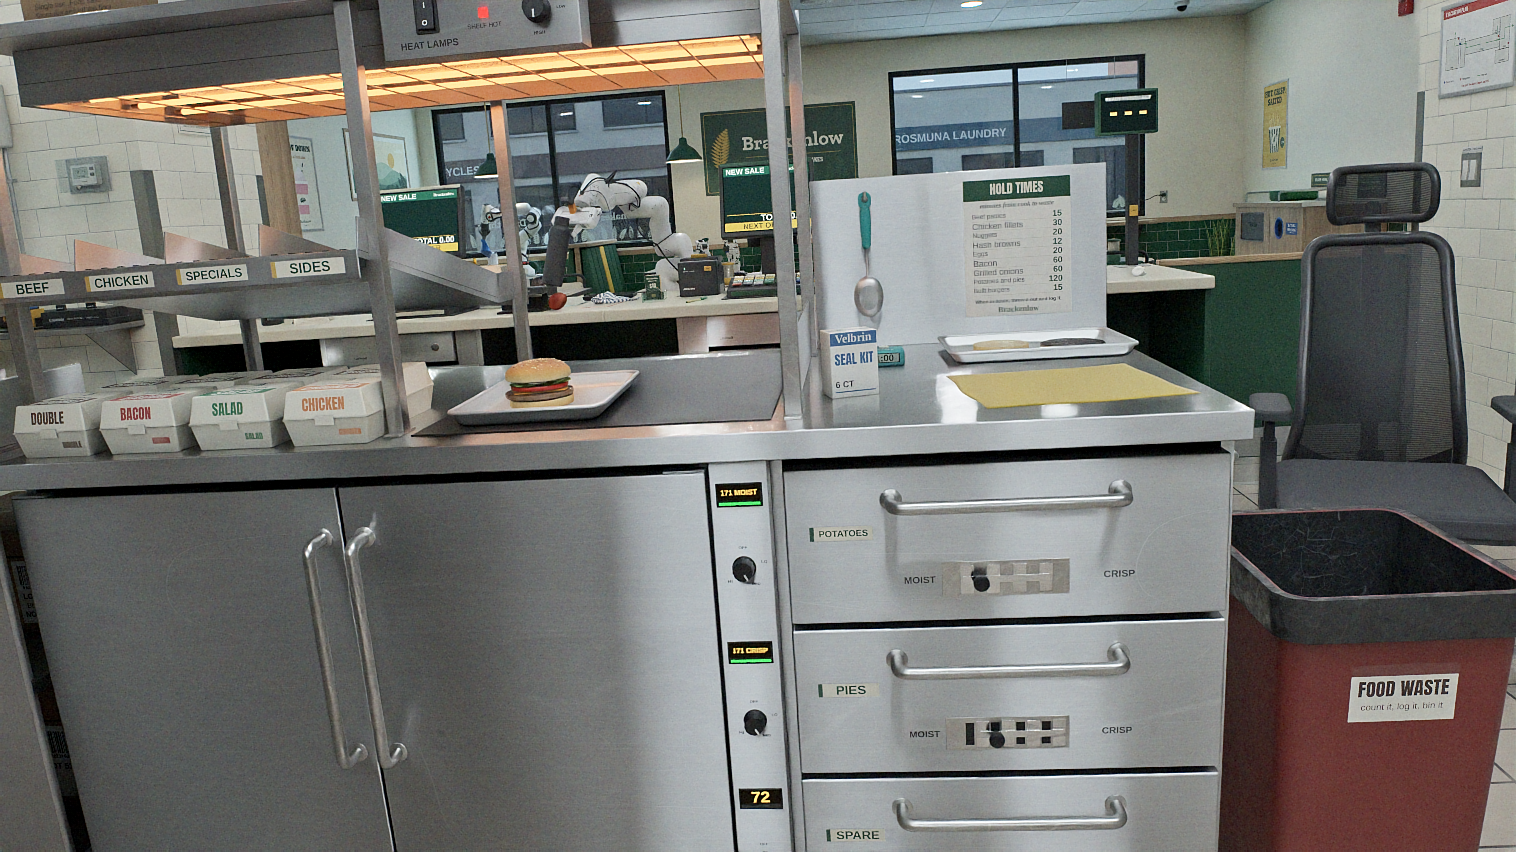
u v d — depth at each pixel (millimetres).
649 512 1397
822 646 1405
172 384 1610
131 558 1489
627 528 1405
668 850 1503
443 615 1458
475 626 1457
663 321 4086
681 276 3721
